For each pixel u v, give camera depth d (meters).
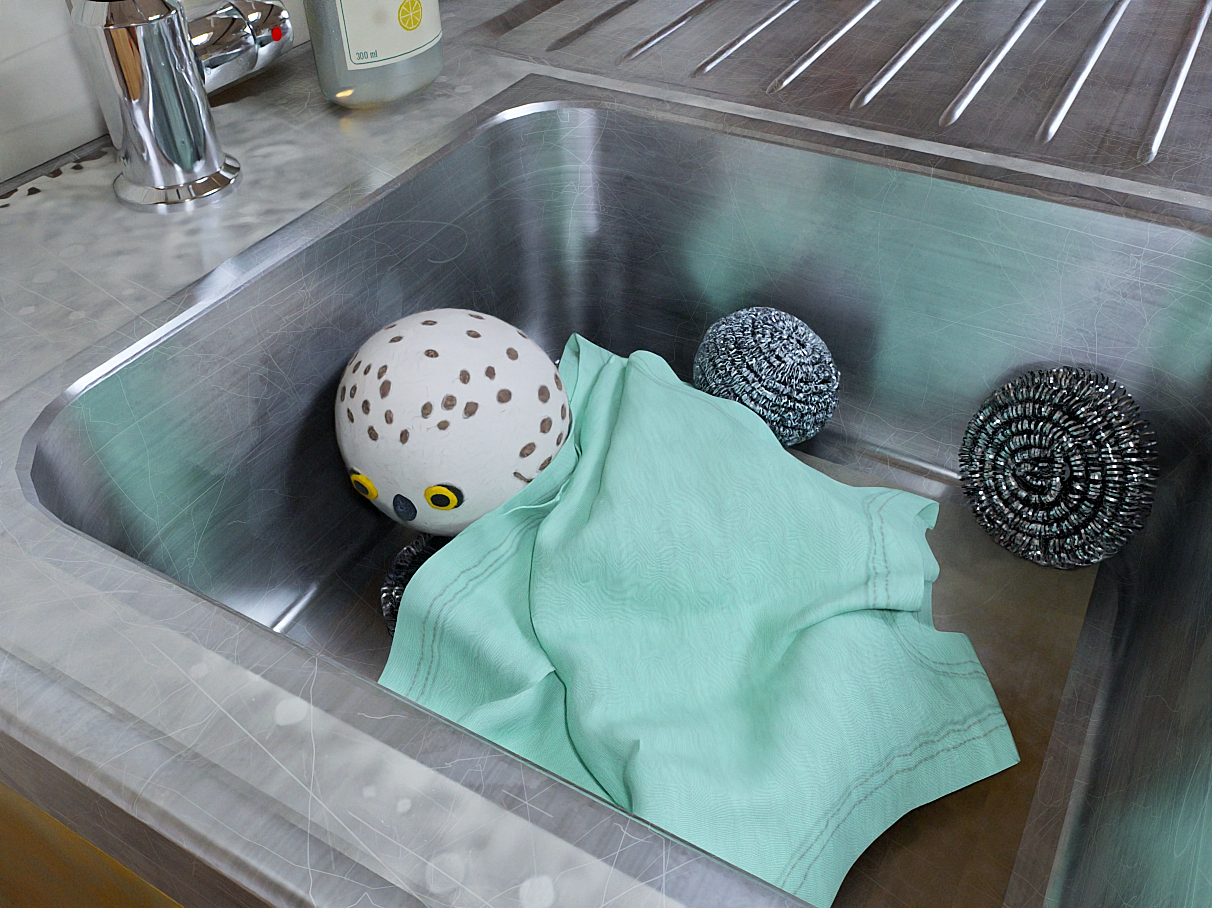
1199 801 0.264
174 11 0.403
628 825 0.220
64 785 0.243
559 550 0.415
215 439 0.402
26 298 0.387
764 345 0.481
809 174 0.481
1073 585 0.469
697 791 0.340
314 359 0.438
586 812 0.223
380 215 0.451
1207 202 0.424
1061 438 0.447
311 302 0.428
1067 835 0.377
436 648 0.420
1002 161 0.457
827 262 0.499
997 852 0.373
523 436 0.415
